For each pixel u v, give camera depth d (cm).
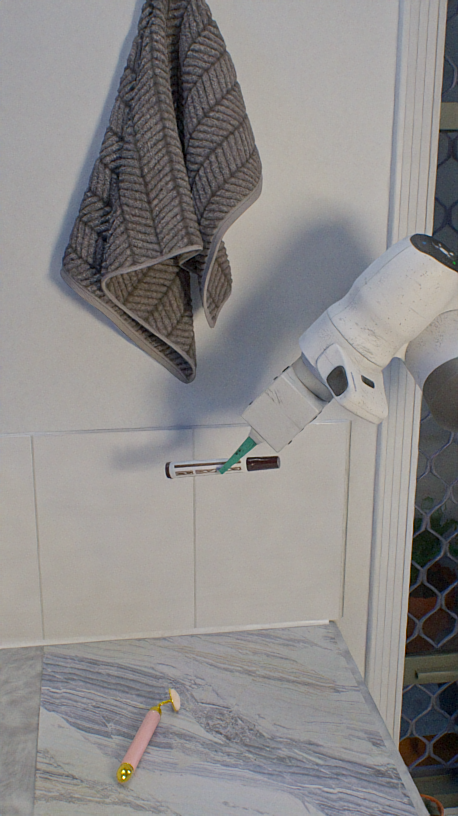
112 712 119.2
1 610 132.1
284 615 138.9
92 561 132.0
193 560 134.3
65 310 122.3
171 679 126.0
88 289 115.9
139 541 132.2
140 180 110.6
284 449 131.3
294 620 139.4
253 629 138.2
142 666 128.8
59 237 119.6
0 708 120.2
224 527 133.4
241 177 109.1
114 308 117.5
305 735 115.2
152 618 135.9
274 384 103.7
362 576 139.9
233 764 110.1
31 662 129.9
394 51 119.0
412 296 99.3
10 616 132.6
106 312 117.2
